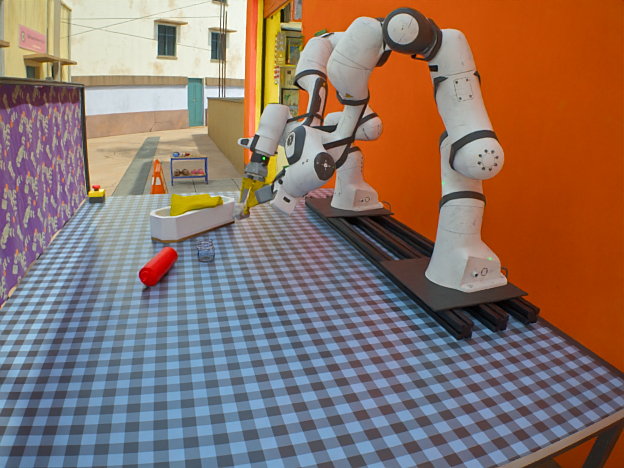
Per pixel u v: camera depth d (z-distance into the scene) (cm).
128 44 1266.5
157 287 107.1
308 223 166.8
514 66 122.7
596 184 98.3
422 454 57.0
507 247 133.8
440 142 105.8
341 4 249.7
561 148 108.9
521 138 123.9
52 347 76.9
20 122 106.6
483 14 132.6
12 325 82.5
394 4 189.3
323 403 68.2
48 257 121.5
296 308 100.2
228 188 574.4
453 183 101.8
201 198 157.5
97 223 156.8
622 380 70.4
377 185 223.4
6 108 96.3
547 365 77.6
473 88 89.4
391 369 77.9
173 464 53.3
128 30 1251.1
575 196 105.5
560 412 63.8
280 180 112.1
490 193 140.4
